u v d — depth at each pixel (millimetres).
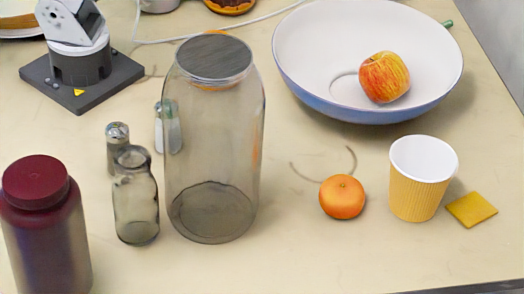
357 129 1258
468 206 1143
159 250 1068
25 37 1387
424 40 1328
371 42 1359
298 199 1146
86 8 1265
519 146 1248
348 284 1043
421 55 1325
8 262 1042
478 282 1056
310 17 1339
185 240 1083
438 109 1302
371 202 1149
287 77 1190
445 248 1094
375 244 1093
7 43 1373
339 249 1084
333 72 1330
